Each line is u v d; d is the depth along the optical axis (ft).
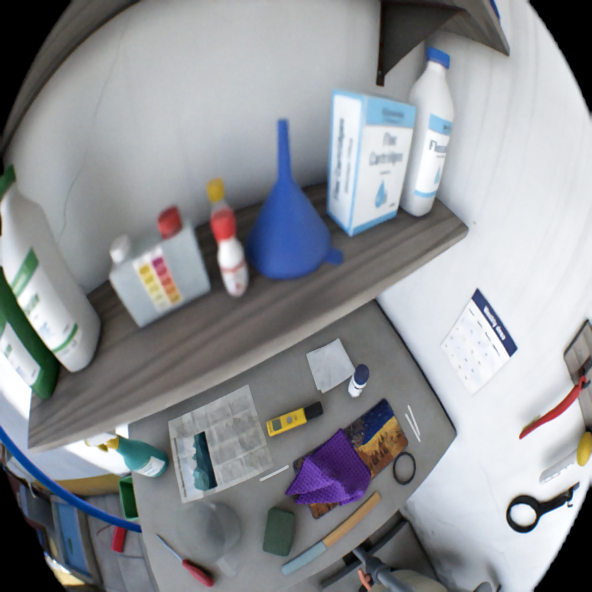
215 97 0.674
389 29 0.654
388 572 1.394
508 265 0.837
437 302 1.575
